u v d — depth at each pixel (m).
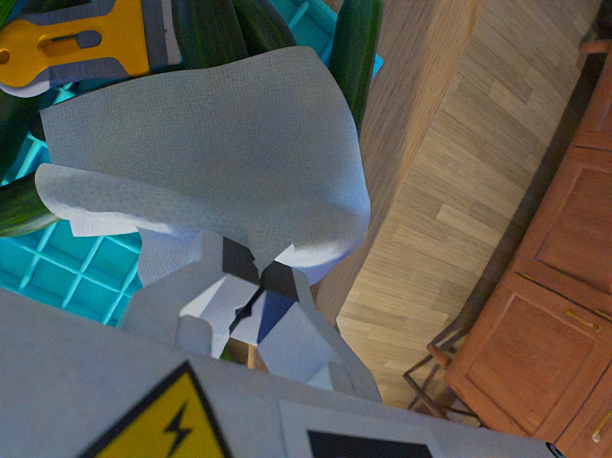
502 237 1.501
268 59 0.206
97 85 0.259
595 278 1.002
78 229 0.181
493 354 1.238
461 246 1.442
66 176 0.093
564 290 1.076
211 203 0.243
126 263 0.317
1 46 0.175
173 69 0.232
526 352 1.132
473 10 0.337
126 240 0.294
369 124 0.348
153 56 0.194
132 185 0.097
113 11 0.182
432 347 1.563
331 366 0.070
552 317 1.094
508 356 1.185
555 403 1.002
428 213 1.328
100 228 0.183
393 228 1.302
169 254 0.113
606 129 1.073
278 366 0.085
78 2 0.198
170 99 0.203
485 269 1.537
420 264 1.406
